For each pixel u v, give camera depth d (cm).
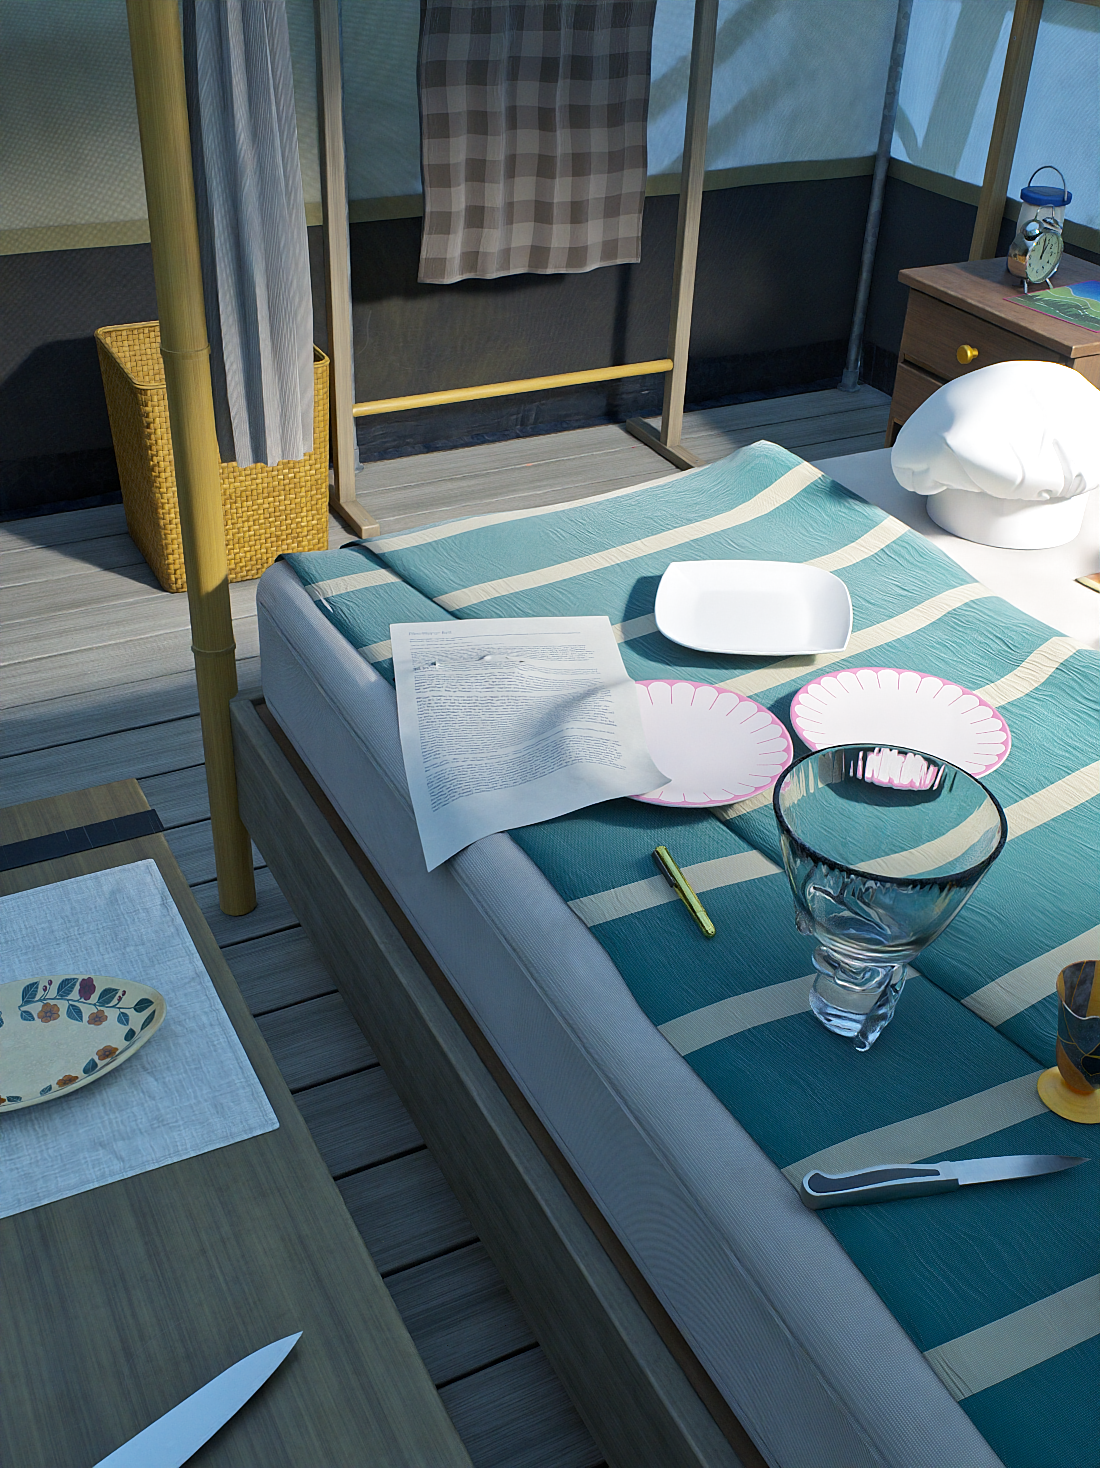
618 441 362.0
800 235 371.2
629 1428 121.4
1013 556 189.0
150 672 265.9
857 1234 101.0
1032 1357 93.7
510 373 353.7
